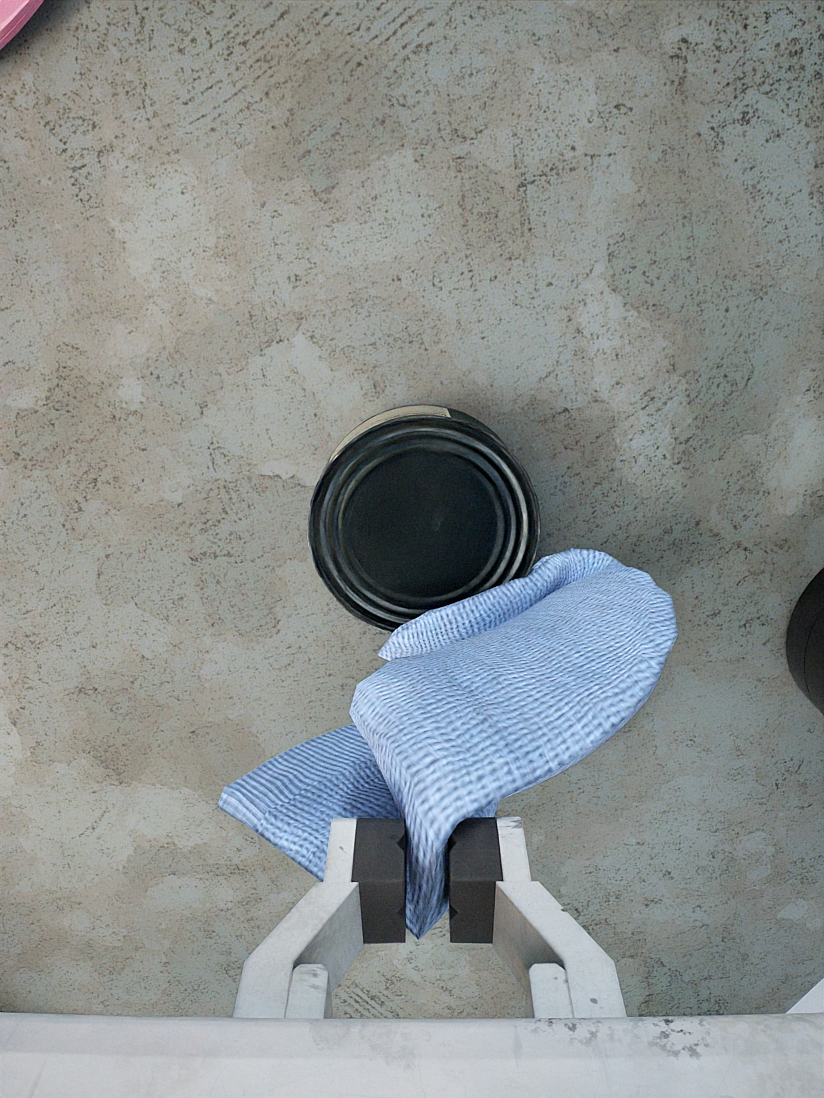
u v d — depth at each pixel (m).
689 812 0.367
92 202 0.270
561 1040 0.102
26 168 0.266
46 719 0.343
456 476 0.277
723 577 0.325
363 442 0.272
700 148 0.268
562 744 0.158
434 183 0.270
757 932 0.396
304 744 0.246
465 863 0.140
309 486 0.308
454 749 0.154
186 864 0.373
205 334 0.287
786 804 0.367
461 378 0.294
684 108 0.263
